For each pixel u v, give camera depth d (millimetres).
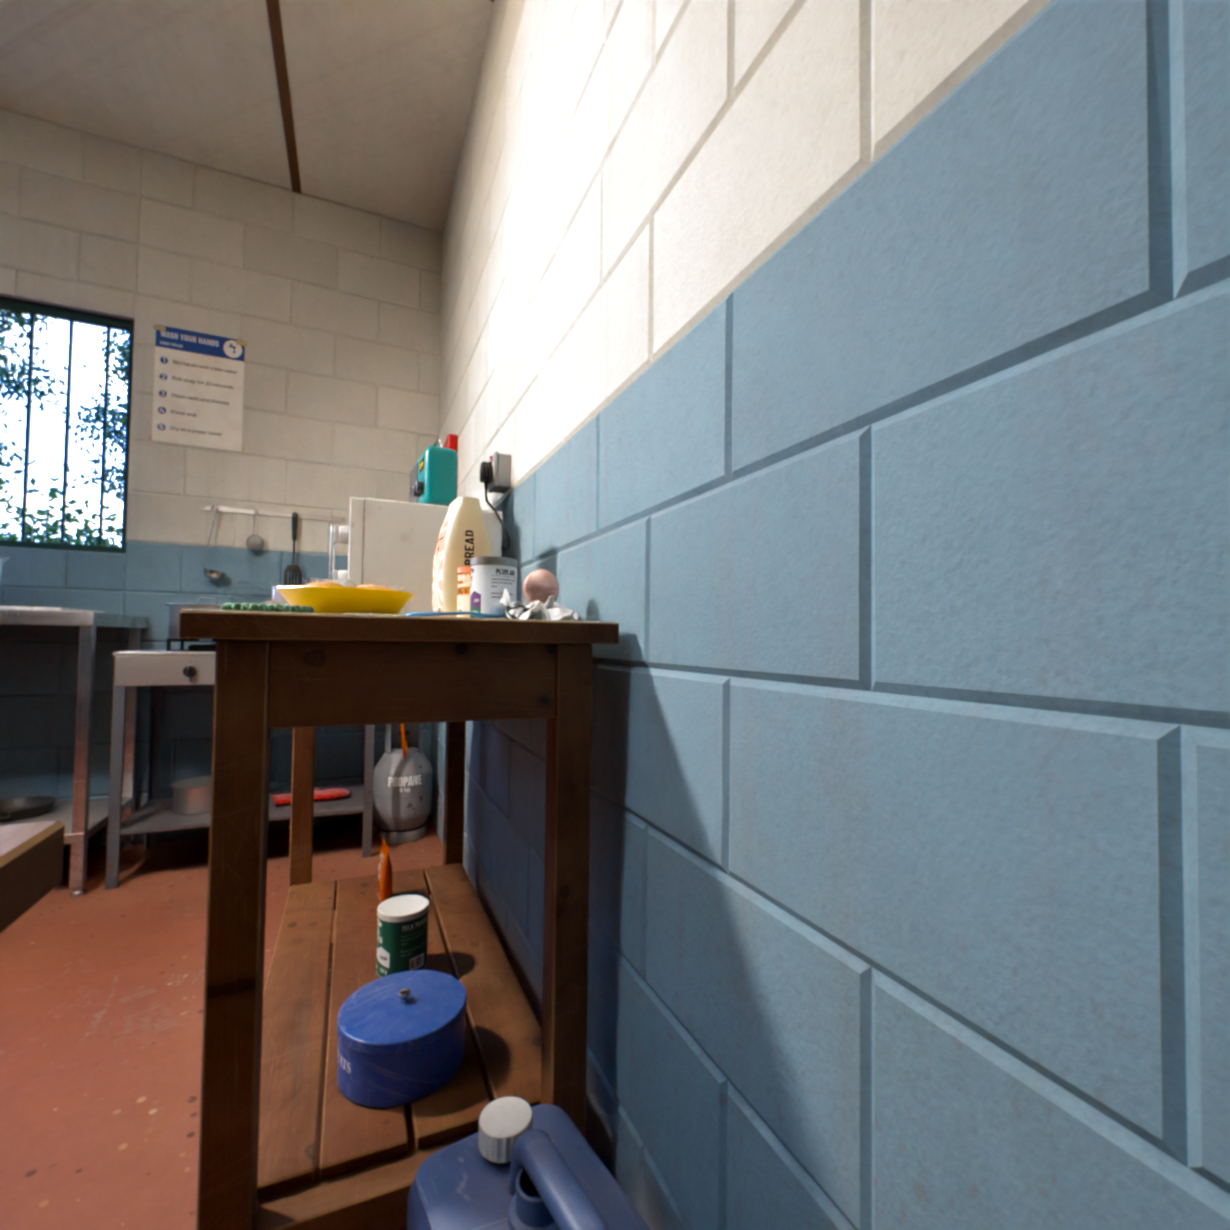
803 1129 541
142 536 2639
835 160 534
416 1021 939
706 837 698
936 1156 419
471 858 2022
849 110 519
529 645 870
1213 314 294
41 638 2492
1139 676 318
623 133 975
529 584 1024
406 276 3120
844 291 520
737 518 657
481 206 2143
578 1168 639
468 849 2076
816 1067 528
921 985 434
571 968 878
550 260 1343
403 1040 896
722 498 685
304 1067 971
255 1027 716
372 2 2045
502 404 1755
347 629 739
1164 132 317
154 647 2648
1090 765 339
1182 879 303
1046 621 362
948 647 421
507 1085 939
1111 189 336
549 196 1358
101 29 2150
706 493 723
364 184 2868
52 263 2535
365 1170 807
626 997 886
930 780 431
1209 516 294
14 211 2489
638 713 872
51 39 2189
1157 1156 309
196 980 1590
